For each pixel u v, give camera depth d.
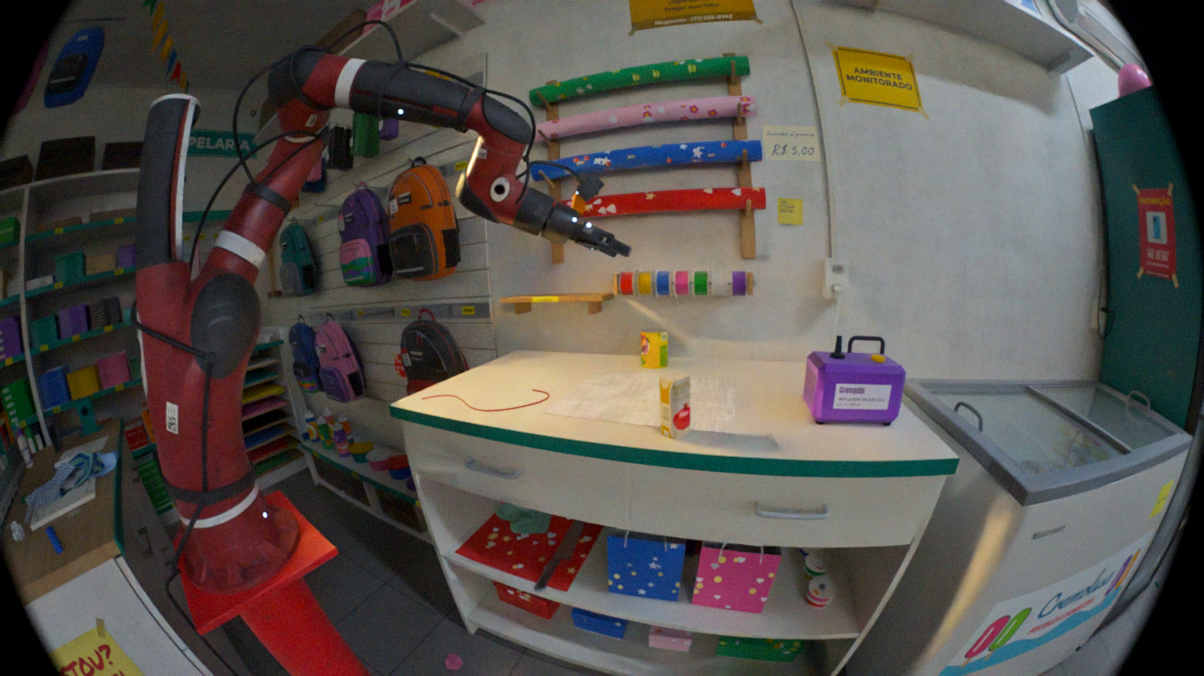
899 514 0.427
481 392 0.848
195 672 0.177
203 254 1.520
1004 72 0.413
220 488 0.256
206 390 0.243
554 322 1.236
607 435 0.602
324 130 0.484
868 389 0.506
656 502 0.586
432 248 1.102
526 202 0.604
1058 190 0.428
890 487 0.429
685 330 1.081
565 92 0.976
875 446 0.454
